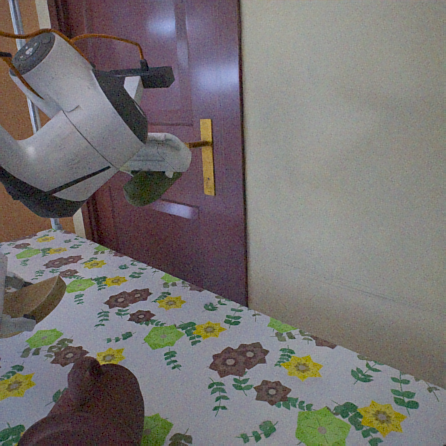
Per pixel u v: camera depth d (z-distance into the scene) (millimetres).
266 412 471
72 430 324
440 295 647
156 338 632
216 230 1040
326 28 662
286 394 498
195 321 677
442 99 568
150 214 1249
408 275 678
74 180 419
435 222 622
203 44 894
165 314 703
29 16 1369
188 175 1060
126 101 420
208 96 928
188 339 626
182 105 1005
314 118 725
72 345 622
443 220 613
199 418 467
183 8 917
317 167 749
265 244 901
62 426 326
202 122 961
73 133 406
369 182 683
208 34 876
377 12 598
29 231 1520
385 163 654
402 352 726
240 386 517
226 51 813
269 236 886
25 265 952
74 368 357
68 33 1292
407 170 631
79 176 421
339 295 793
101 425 330
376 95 634
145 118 450
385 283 713
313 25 677
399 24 581
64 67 411
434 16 546
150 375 546
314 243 803
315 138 735
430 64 566
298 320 892
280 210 843
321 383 514
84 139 408
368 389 499
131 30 1067
